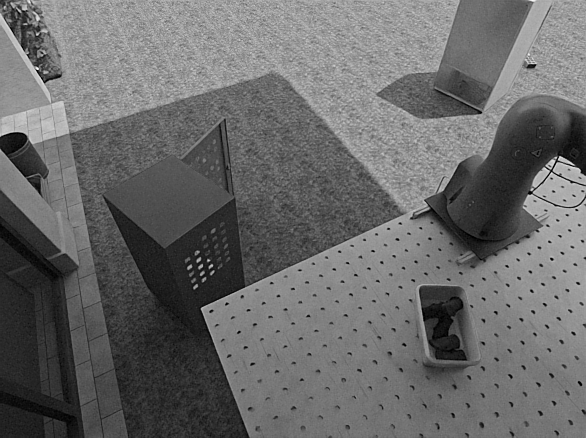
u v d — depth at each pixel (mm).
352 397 960
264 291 1138
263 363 1006
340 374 985
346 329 1060
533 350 1012
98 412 1664
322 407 936
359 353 1018
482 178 1105
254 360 1011
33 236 1857
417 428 903
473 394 948
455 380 969
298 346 1033
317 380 976
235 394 959
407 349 1022
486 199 1130
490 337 1037
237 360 1012
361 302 1110
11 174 1773
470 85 2880
